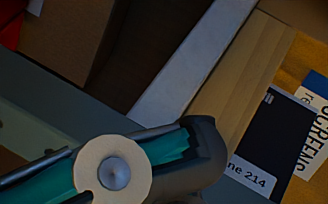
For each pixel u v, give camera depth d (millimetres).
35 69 364
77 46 698
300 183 671
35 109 345
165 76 448
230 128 452
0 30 650
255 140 497
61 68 727
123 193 89
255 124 509
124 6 694
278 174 482
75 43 697
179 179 94
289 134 514
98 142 89
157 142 95
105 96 823
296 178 669
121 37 758
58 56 718
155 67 763
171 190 94
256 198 353
